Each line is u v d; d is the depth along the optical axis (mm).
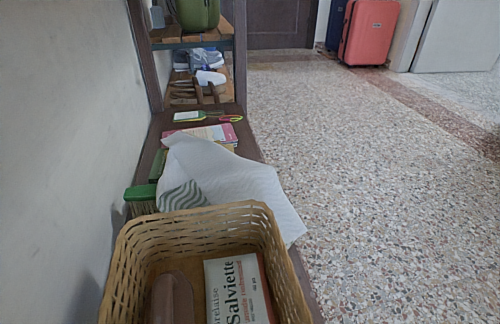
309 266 611
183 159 541
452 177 887
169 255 385
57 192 289
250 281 336
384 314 513
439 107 1411
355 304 532
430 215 739
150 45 729
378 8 1732
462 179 878
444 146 1062
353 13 1789
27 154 245
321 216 744
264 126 1196
